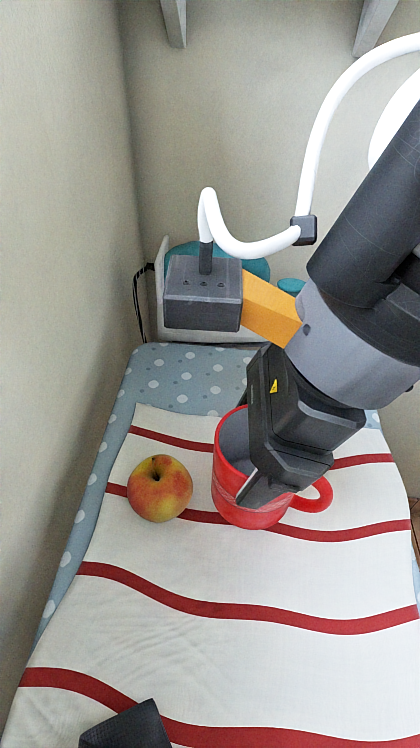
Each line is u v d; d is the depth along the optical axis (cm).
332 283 17.2
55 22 32.4
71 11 35.0
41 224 33.1
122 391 48.8
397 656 30.4
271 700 28.5
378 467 42.2
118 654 30.1
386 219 14.9
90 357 48.0
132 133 56.6
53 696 28.2
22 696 28.2
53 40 32.3
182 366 52.2
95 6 40.1
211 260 20.7
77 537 36.2
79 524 37.1
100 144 45.0
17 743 26.5
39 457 36.7
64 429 42.0
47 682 28.8
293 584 33.9
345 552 35.9
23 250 30.7
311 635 31.4
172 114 54.4
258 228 65.0
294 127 54.1
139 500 34.0
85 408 47.9
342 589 33.8
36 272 33.0
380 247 15.6
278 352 28.3
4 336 29.1
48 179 33.6
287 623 31.9
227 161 58.1
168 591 33.3
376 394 21.6
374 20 41.1
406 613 32.5
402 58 47.7
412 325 18.1
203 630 31.4
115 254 54.3
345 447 43.9
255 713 28.0
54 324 37.3
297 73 49.8
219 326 21.2
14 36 27.0
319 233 64.6
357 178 58.0
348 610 32.6
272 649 30.6
